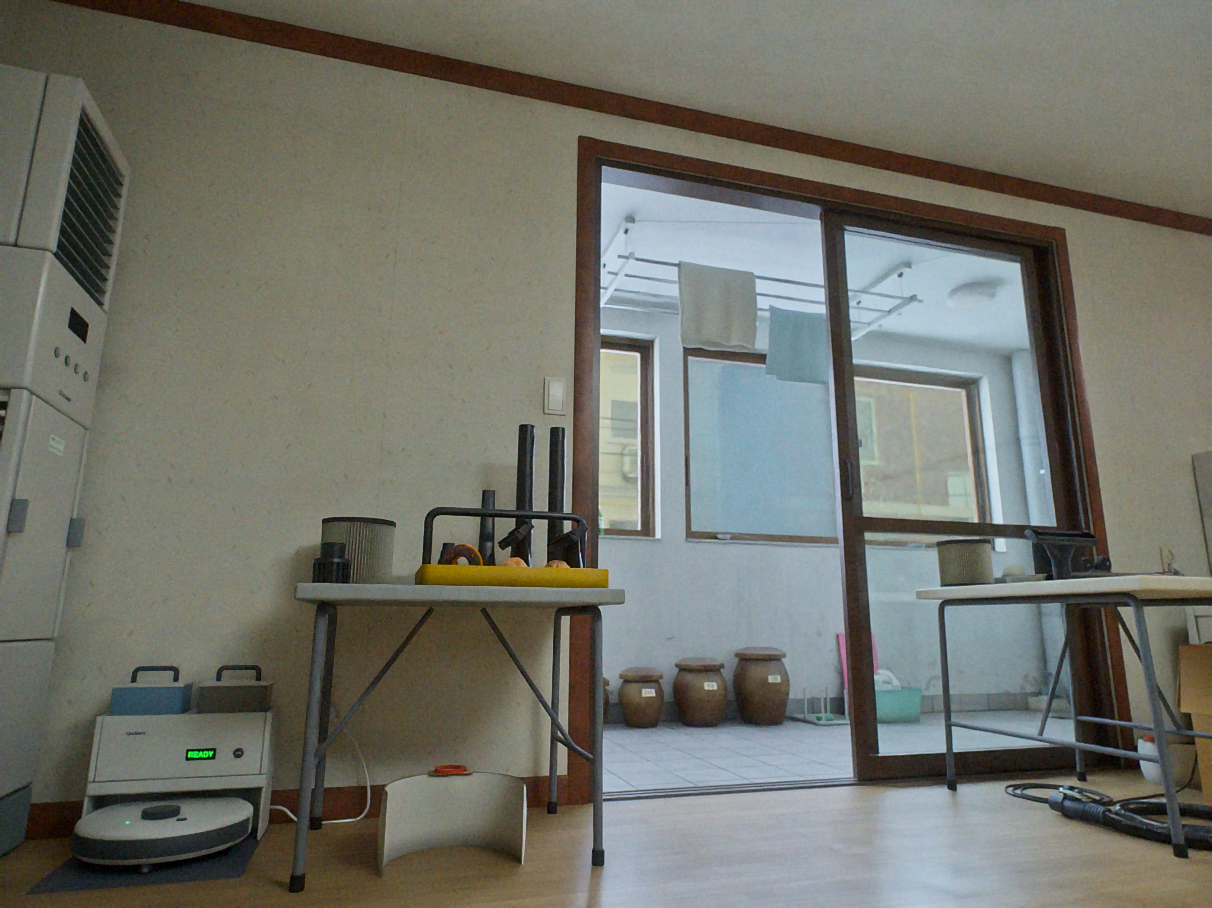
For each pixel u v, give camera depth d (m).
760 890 1.456
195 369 2.084
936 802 2.185
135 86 2.194
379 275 2.289
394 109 2.414
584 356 2.421
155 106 2.199
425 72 2.461
